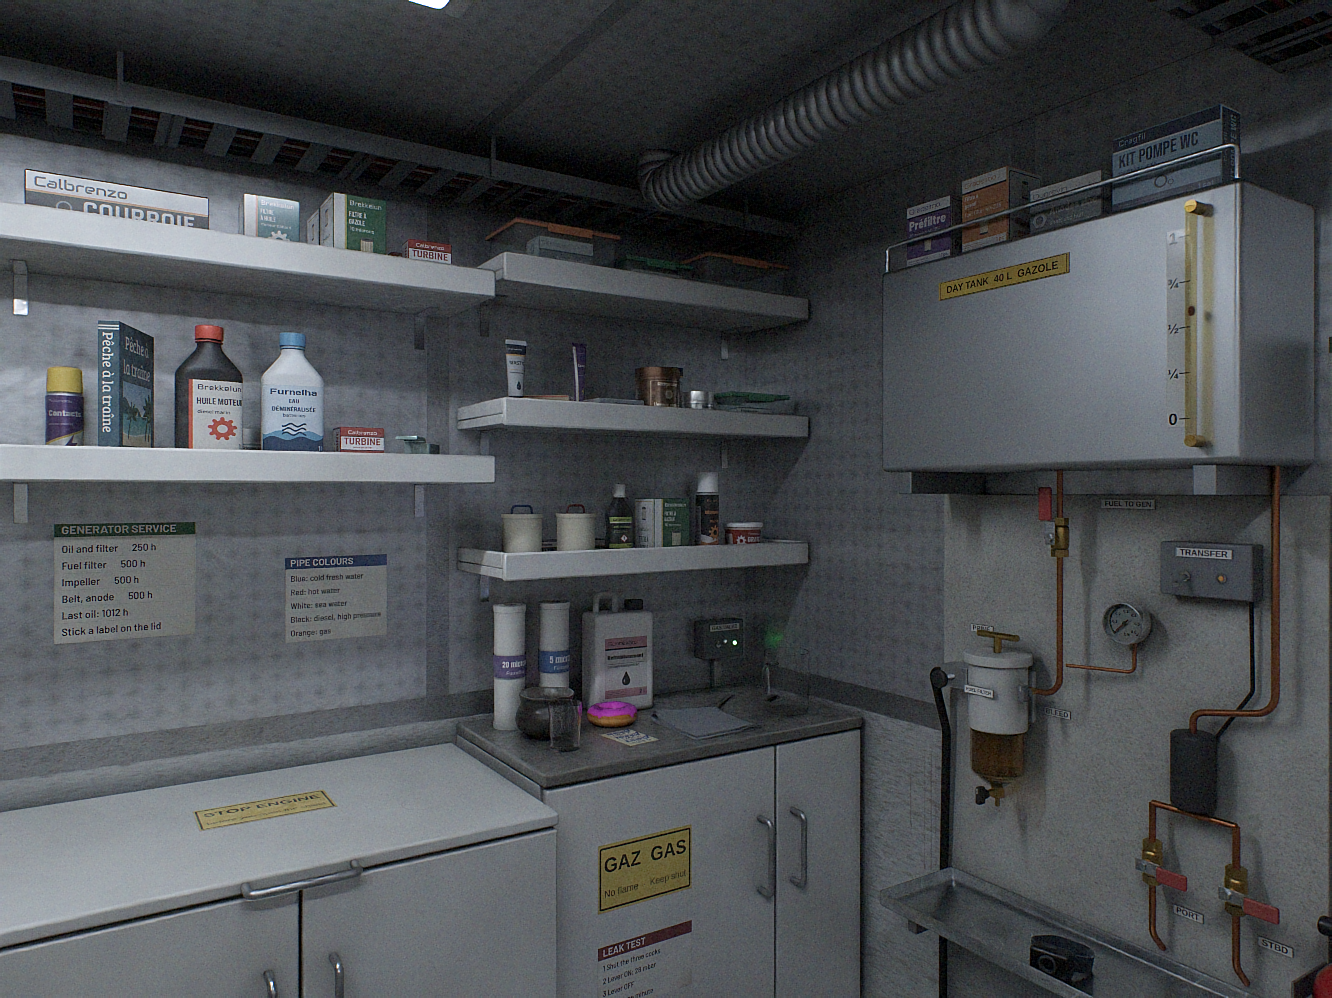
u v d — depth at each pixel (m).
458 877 1.367
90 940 1.112
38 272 1.496
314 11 1.270
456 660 1.904
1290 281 1.213
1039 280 1.380
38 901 1.139
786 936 1.847
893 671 1.903
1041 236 1.377
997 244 1.444
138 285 1.589
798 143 1.457
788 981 1.850
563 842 1.573
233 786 1.584
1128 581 1.467
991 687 1.559
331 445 1.766
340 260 1.524
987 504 1.692
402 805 1.489
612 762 1.626
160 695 1.608
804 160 1.839
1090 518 1.521
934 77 1.226
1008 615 1.654
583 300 1.904
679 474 2.209
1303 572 1.259
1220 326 1.163
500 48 1.375
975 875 1.714
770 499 2.237
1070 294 1.337
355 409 1.791
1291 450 1.216
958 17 1.156
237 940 1.202
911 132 1.696
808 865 1.879
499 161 1.731
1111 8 1.261
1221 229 1.162
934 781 1.813
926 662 1.830
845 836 1.936
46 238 1.302
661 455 2.181
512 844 1.414
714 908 1.749
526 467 1.990
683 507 2.015
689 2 1.246
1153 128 1.265
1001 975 1.682
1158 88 1.440
